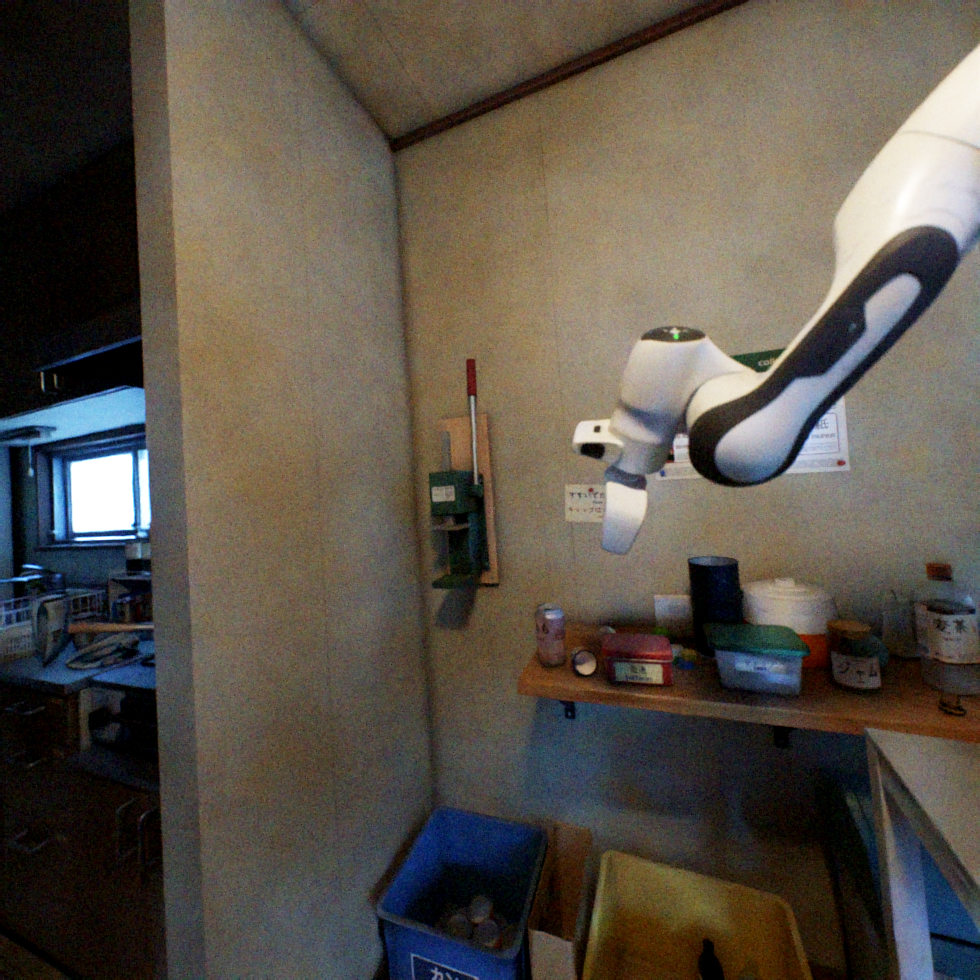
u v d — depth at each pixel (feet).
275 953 2.410
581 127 3.686
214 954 2.101
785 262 3.118
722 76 3.284
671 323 3.402
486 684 3.964
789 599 2.572
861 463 2.941
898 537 2.863
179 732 2.151
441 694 4.139
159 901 2.894
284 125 2.992
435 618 4.172
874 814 1.802
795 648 2.194
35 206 4.718
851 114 2.981
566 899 3.487
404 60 3.549
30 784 3.524
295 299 2.957
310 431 2.988
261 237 2.726
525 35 3.423
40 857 3.456
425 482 4.229
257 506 2.537
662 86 3.444
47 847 3.419
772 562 3.130
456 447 4.024
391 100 3.902
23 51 3.263
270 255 2.782
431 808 4.062
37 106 3.706
